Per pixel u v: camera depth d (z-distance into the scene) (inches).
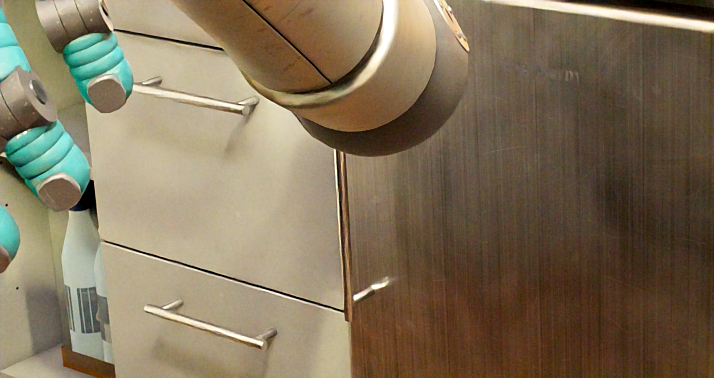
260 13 26.79
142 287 87.58
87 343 101.03
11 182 98.02
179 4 26.54
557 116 65.64
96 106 14.65
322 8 27.75
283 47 27.97
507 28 66.00
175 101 81.94
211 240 83.09
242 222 81.28
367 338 75.74
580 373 68.47
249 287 82.27
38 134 14.11
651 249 64.56
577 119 65.07
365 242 74.15
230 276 82.94
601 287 66.58
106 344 96.85
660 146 63.00
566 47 64.47
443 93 33.15
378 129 33.00
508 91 66.82
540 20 64.89
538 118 66.25
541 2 64.75
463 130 68.84
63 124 96.94
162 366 88.35
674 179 63.01
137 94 83.58
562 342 68.62
